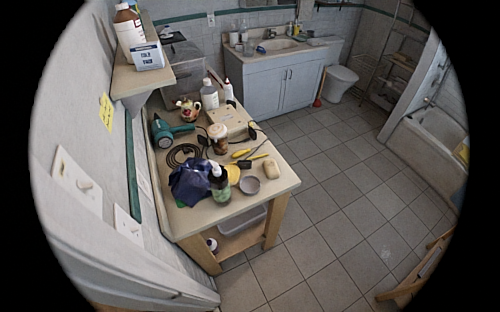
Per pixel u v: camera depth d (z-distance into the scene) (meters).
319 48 1.947
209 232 1.236
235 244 1.186
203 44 1.948
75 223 0.195
